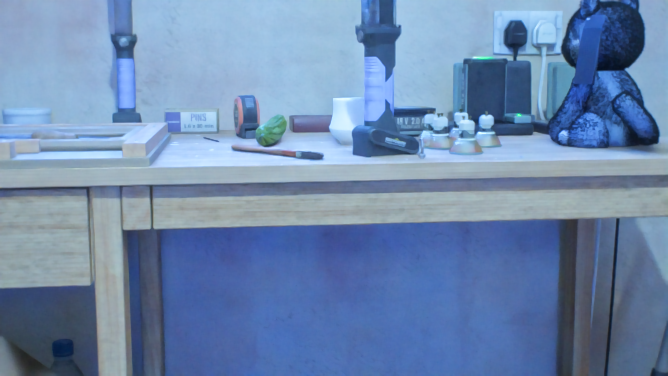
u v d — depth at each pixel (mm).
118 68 1557
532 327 1852
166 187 1127
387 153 1214
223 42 1698
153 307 1649
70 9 1657
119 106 1566
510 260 1826
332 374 1816
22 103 1671
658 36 1796
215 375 1787
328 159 1176
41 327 1733
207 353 1779
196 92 1705
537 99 1785
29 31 1654
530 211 1187
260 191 1141
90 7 1661
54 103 1678
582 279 1740
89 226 1125
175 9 1679
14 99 1668
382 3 1184
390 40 1195
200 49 1695
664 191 1205
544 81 1782
